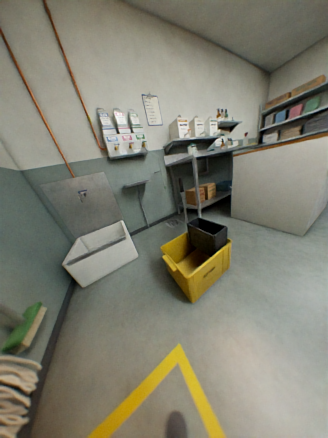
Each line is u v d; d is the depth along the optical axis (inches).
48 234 34.52
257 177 37.96
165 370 16.05
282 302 20.10
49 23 28.82
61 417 13.81
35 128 33.07
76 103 36.40
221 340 17.64
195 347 17.60
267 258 29.18
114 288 31.69
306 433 9.84
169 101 52.45
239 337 17.45
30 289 22.10
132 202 55.64
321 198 31.30
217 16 44.89
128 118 45.53
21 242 24.56
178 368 15.97
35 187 36.40
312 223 36.22
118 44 37.72
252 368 14.42
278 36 58.64
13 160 32.27
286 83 84.01
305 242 30.70
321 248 27.81
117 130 42.60
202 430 11.36
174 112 55.15
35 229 30.19
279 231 37.23
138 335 20.68
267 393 12.47
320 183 26.18
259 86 86.19
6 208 24.27
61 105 34.70
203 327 19.67
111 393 15.05
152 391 14.55
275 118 97.05
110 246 35.31
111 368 17.38
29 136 32.85
